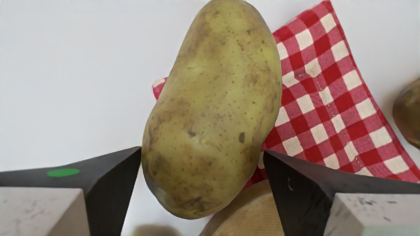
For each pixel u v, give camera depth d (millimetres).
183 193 93
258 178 146
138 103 151
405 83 156
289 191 87
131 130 150
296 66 148
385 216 52
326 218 62
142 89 152
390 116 155
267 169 114
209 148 91
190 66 104
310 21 144
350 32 157
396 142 143
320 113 142
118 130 150
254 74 94
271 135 139
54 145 148
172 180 92
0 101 149
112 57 152
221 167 91
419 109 119
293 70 148
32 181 62
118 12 154
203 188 91
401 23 158
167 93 103
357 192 64
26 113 149
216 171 91
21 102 149
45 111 149
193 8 155
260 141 99
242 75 93
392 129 154
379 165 145
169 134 94
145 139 105
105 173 70
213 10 103
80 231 55
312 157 138
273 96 98
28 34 152
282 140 138
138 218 147
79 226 55
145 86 152
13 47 151
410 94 128
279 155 107
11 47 151
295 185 82
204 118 91
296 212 81
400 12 159
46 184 61
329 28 144
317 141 139
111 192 75
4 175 64
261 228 109
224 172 91
